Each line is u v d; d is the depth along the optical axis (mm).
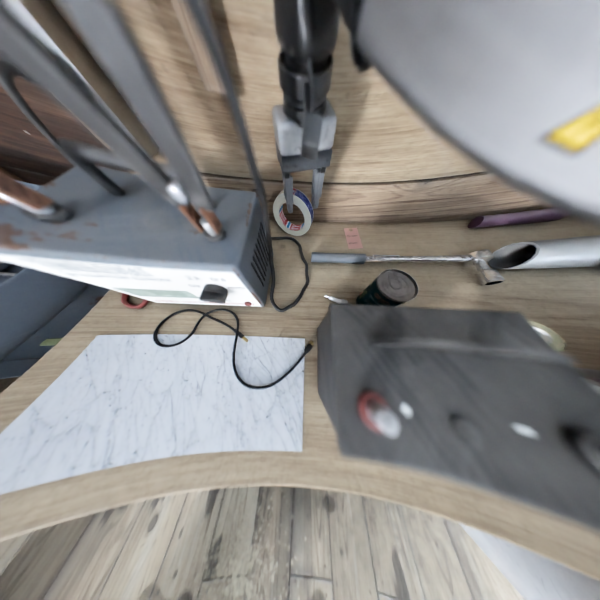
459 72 109
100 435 238
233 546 762
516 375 137
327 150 243
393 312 158
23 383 269
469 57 106
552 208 405
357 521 786
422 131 292
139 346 285
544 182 108
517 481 113
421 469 111
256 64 243
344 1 137
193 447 227
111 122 113
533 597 442
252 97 263
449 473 111
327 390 170
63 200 202
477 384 132
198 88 265
